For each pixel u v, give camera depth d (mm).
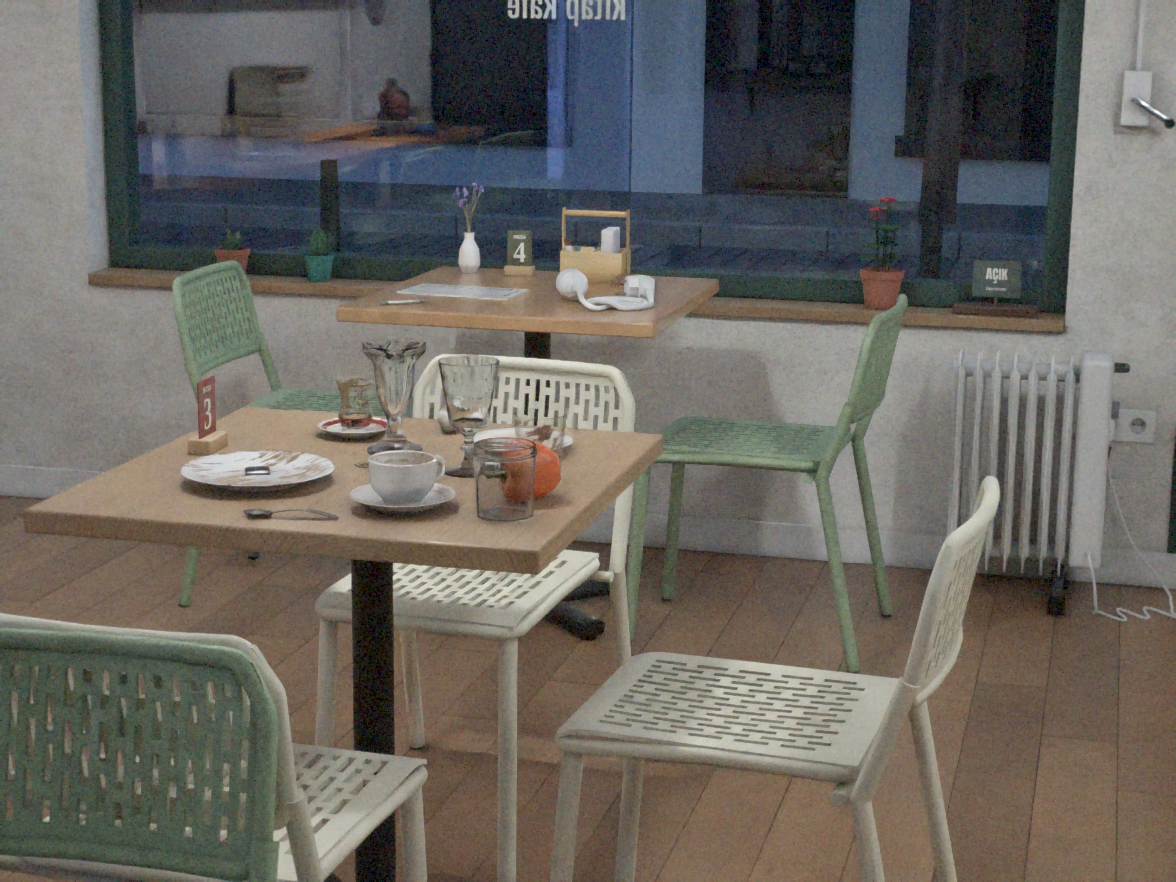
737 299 5180
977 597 4879
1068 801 3652
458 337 5314
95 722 2088
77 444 5665
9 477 5728
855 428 4645
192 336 4677
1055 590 4726
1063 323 4892
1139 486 4944
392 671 2941
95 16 5488
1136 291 4852
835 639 4549
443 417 3098
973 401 4762
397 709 4078
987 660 4418
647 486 4439
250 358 5478
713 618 4692
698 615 4713
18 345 5649
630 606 4492
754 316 5081
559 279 4463
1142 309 4857
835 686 2901
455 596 3319
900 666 4372
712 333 5137
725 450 4388
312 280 5404
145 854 2069
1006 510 4772
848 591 4915
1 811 2103
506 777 3236
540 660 4384
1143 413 4898
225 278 4914
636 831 3094
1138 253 4833
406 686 3810
